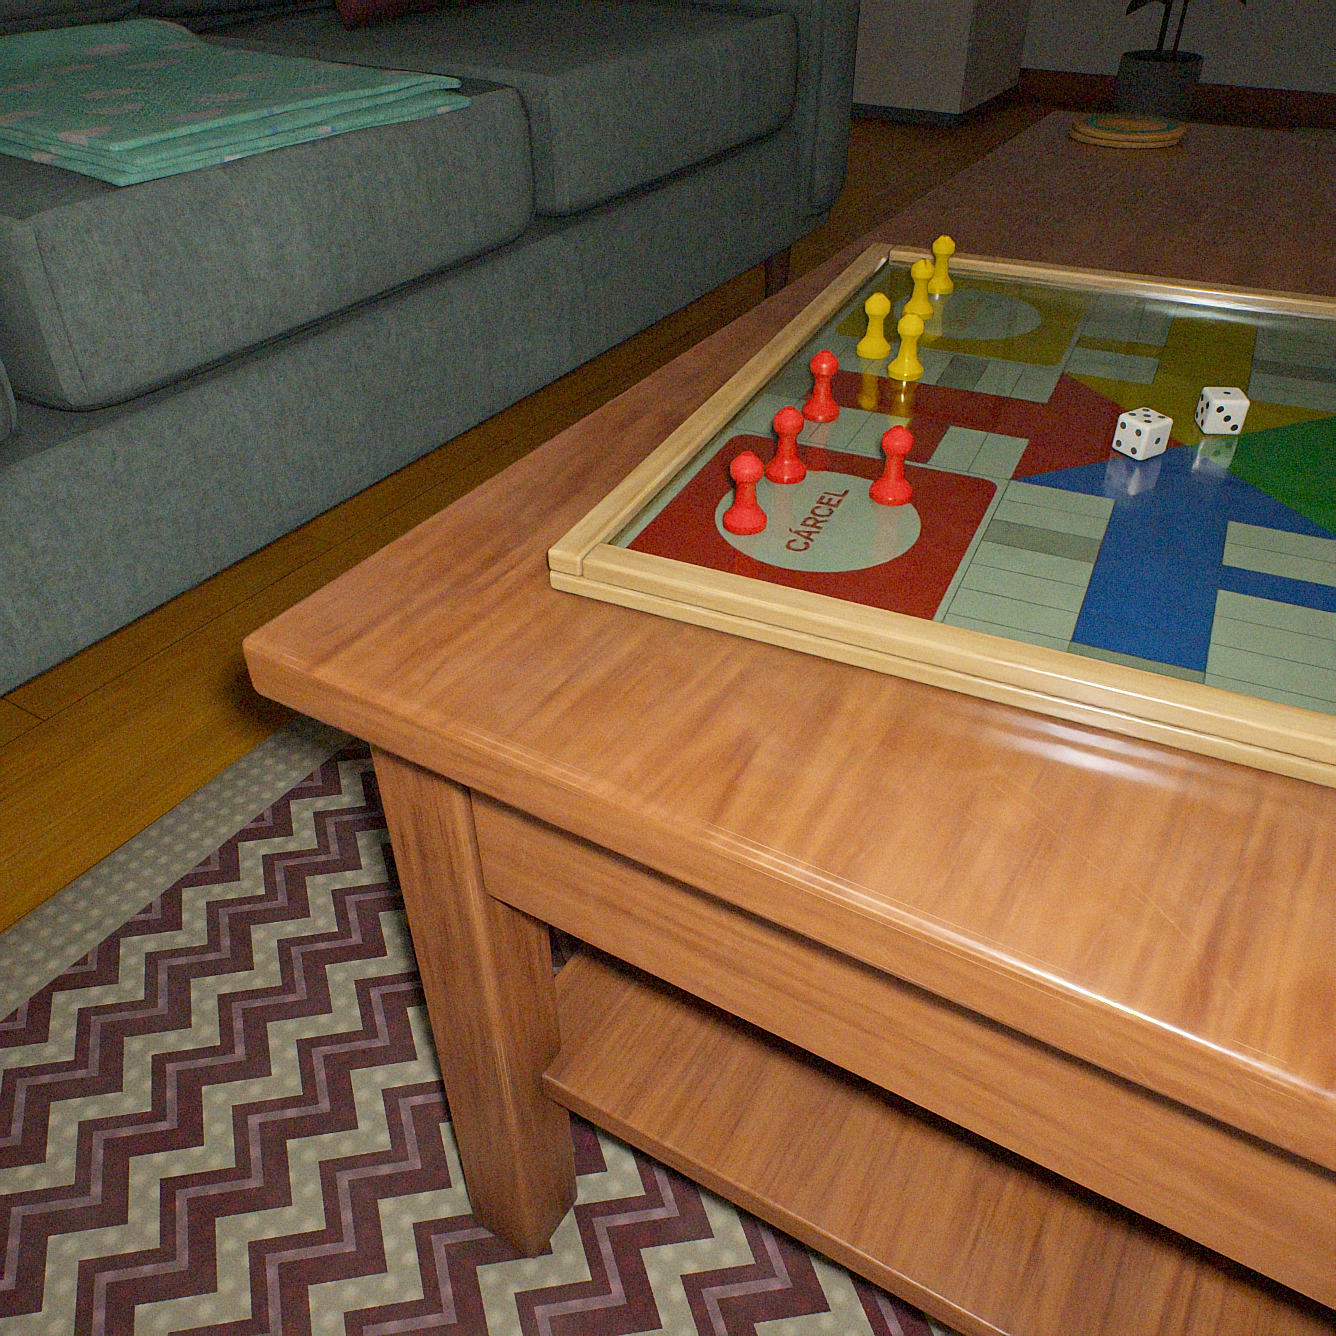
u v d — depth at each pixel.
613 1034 0.580
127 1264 0.634
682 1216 0.652
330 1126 0.699
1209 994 0.271
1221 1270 0.484
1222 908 0.292
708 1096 0.552
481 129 1.028
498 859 0.436
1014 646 0.355
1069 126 1.013
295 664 0.383
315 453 1.001
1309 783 0.329
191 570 0.929
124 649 1.108
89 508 0.832
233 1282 0.625
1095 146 0.952
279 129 0.870
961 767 0.336
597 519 0.422
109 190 0.797
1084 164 0.904
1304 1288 0.328
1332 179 0.858
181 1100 0.714
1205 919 0.289
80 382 0.786
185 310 0.822
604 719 0.355
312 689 0.383
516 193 1.095
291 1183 0.670
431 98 0.984
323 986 0.782
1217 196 0.825
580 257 1.239
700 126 1.310
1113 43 2.982
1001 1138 0.365
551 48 1.219
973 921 0.289
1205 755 0.338
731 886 0.320
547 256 1.193
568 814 0.343
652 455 0.464
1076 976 0.275
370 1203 0.660
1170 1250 0.491
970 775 0.333
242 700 1.042
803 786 0.330
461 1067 0.545
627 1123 0.541
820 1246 0.505
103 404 0.815
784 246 1.656
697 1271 0.627
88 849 0.893
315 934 0.819
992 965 0.282
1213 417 0.480
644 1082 0.558
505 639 0.390
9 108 0.884
